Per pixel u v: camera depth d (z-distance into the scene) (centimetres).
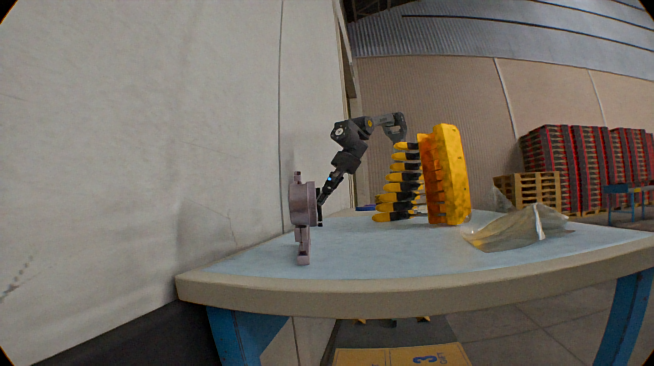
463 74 623.7
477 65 616.2
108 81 17.7
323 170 126.8
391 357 83.3
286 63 75.7
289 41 79.2
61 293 11.9
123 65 19.1
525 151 564.3
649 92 469.7
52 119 12.5
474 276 20.0
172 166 28.3
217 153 38.7
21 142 10.0
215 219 37.0
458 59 626.5
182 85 29.4
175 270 26.6
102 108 17.5
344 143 67.3
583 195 452.9
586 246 20.7
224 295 22.4
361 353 88.9
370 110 664.2
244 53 47.0
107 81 17.5
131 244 20.7
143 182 23.4
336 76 220.5
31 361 7.3
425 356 80.2
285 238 52.0
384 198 70.6
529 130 583.3
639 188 243.7
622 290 18.0
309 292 21.1
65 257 13.2
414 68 649.3
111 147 19.1
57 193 13.2
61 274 12.4
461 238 38.8
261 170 55.5
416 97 644.2
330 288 21.2
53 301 11.0
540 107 575.8
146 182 23.8
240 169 46.2
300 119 90.1
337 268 27.8
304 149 93.4
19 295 8.5
